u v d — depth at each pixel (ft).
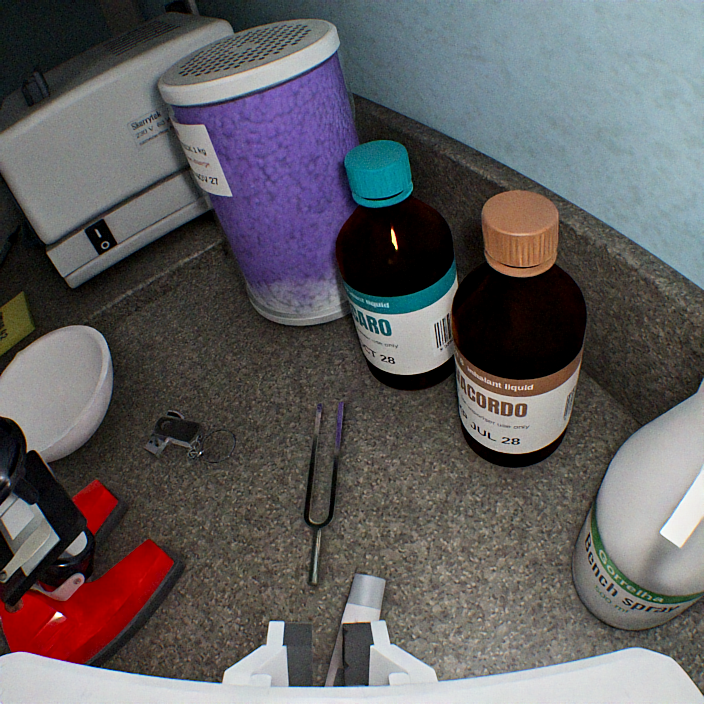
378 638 0.522
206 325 1.363
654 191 0.700
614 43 0.599
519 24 0.736
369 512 0.946
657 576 0.511
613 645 0.686
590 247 0.820
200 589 0.905
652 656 0.394
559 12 0.647
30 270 1.887
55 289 1.735
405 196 0.822
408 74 1.112
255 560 0.926
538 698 0.367
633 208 0.761
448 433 1.016
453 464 0.972
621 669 0.385
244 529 0.971
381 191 0.800
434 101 1.092
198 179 1.050
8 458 0.647
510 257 0.645
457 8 0.835
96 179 1.467
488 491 0.921
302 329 1.278
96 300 1.620
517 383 0.741
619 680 0.370
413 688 0.399
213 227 1.726
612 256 0.781
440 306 0.936
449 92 1.025
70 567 0.790
